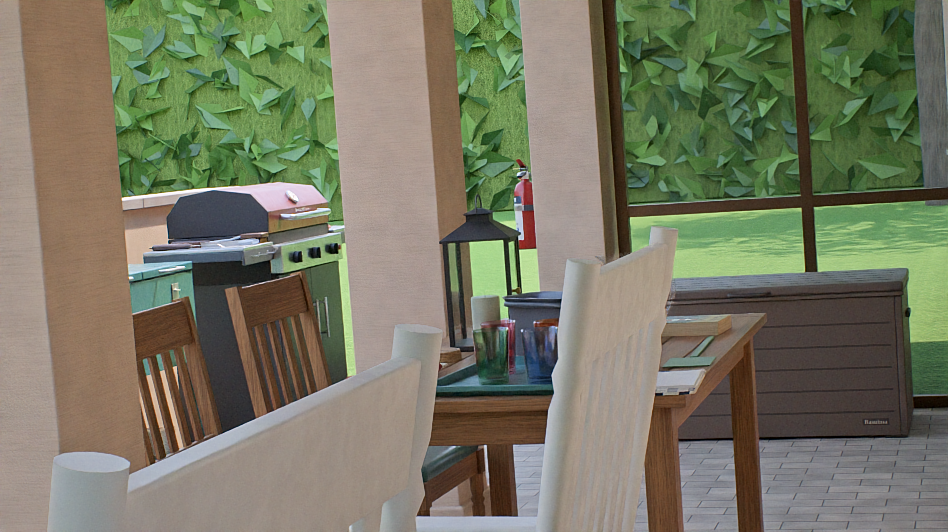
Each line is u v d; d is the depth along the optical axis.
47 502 2.925
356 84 5.017
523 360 3.755
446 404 3.335
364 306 5.078
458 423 3.388
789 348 6.502
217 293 6.795
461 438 3.390
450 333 4.082
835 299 6.435
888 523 5.111
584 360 2.010
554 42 7.128
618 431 2.357
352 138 5.037
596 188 7.138
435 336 1.380
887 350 6.398
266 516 1.097
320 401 1.179
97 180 3.071
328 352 7.175
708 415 6.618
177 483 0.957
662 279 2.471
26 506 2.938
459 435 3.390
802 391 6.504
